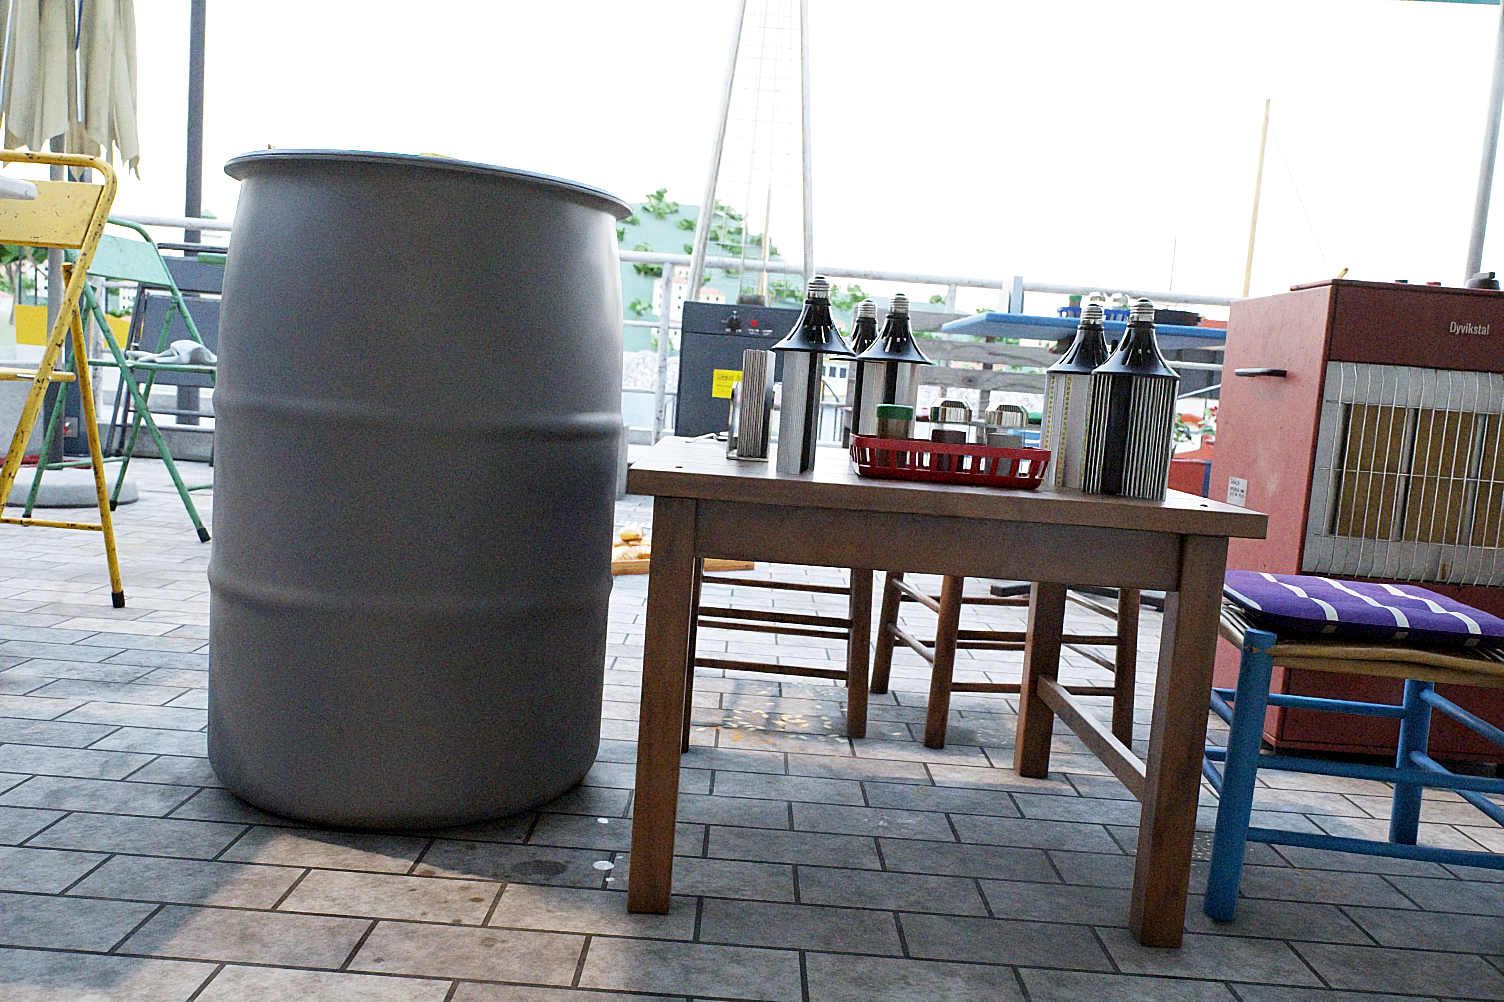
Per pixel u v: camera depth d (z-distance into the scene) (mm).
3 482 1917
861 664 1813
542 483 1331
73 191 2135
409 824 1315
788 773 1636
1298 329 1860
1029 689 1684
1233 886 1261
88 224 2109
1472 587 1809
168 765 1490
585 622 1424
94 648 2009
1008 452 1201
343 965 1040
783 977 1076
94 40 3472
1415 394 1809
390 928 1113
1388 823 1615
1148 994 1095
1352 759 1909
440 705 1297
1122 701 1844
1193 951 1189
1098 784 1688
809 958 1115
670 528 1140
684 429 4479
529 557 1331
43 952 1024
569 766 1428
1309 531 1831
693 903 1213
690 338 4444
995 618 2888
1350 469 1787
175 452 5100
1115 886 1335
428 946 1084
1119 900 1298
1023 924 1221
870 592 1811
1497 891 1404
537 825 1386
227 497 1329
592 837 1363
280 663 1291
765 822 1449
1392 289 1765
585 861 1296
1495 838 1587
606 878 1257
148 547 2990
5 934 1050
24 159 2168
